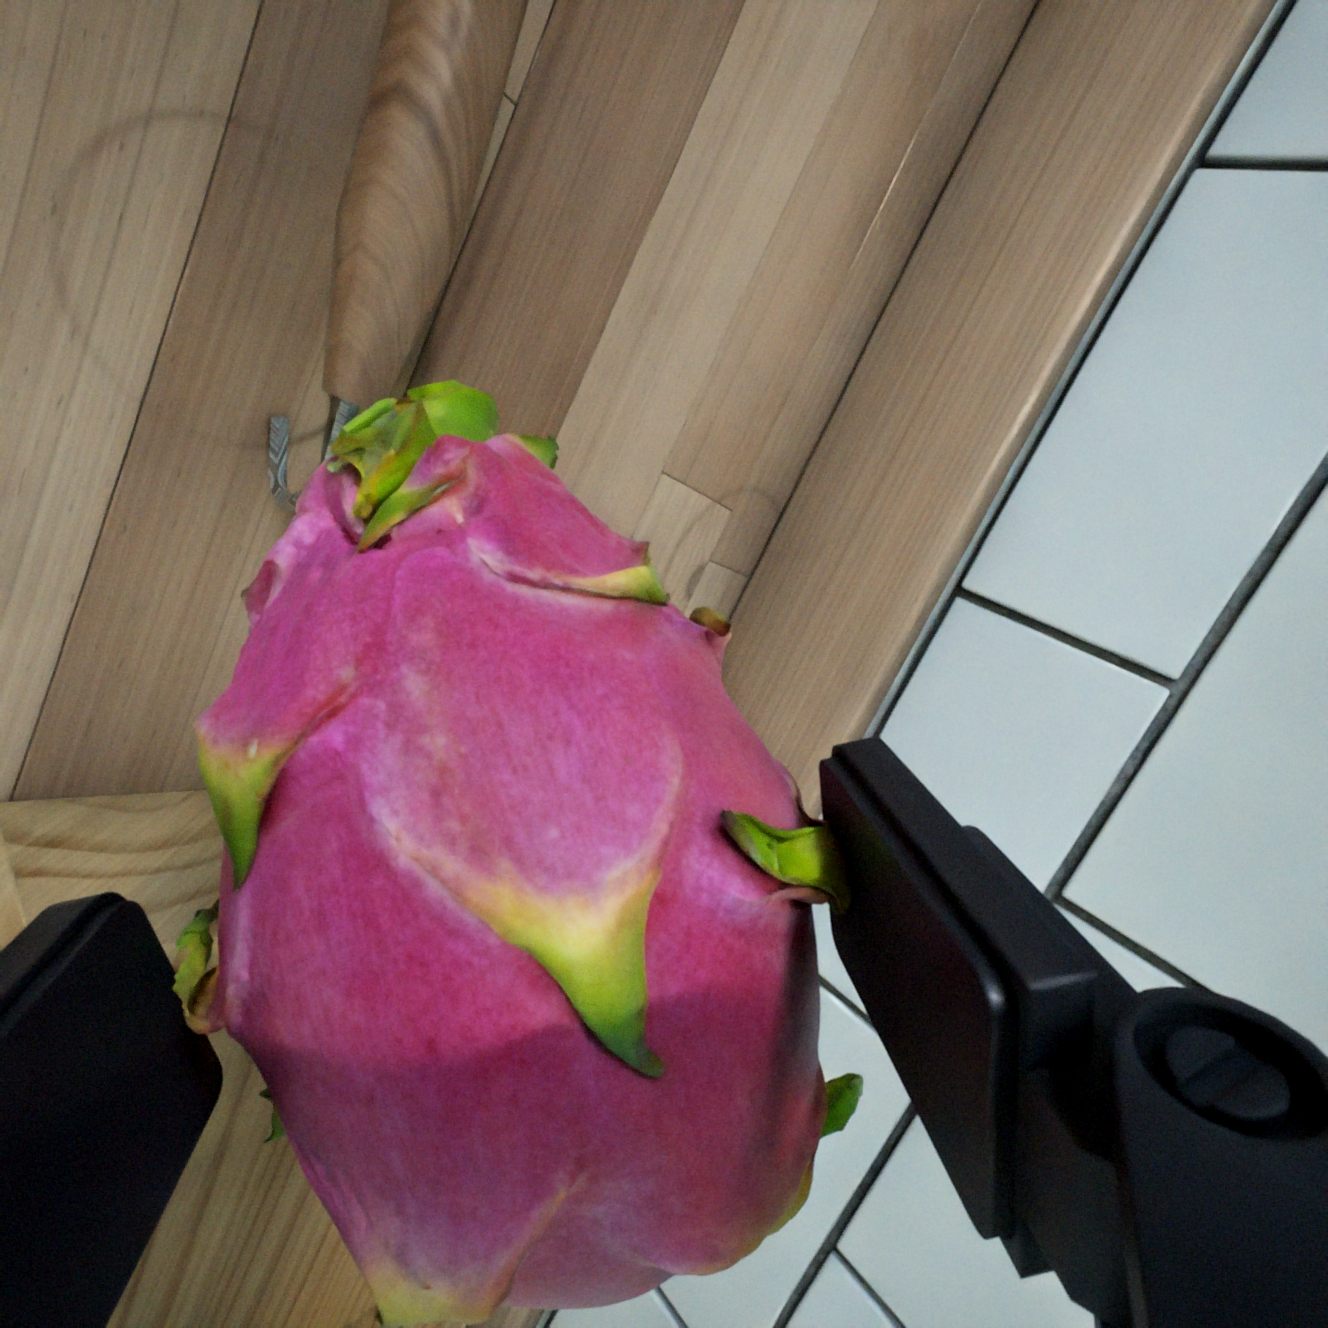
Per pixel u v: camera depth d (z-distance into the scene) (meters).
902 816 0.070
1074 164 0.246
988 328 0.256
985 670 0.255
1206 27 0.230
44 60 0.107
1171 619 0.225
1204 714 0.217
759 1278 0.275
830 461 0.285
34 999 0.067
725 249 0.212
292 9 0.123
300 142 0.131
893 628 0.263
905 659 0.271
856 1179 0.259
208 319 0.133
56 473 0.128
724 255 0.213
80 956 0.072
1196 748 0.218
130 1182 0.074
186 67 0.117
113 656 0.148
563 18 0.153
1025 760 0.244
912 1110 0.254
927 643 0.271
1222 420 0.224
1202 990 0.051
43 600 0.135
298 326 0.144
